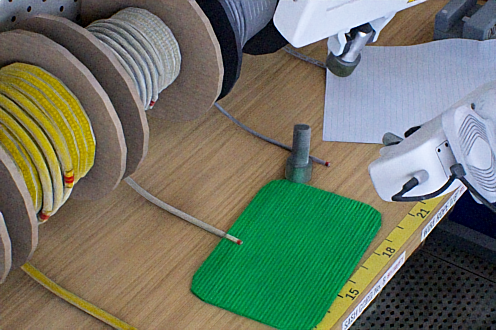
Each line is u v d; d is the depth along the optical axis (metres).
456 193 1.380
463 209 2.242
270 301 1.234
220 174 1.399
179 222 1.334
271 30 1.478
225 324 1.214
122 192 1.375
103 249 1.301
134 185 1.360
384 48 1.599
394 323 2.118
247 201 1.361
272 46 1.492
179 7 1.302
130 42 1.288
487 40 1.549
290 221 1.329
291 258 1.283
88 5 1.389
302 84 1.538
